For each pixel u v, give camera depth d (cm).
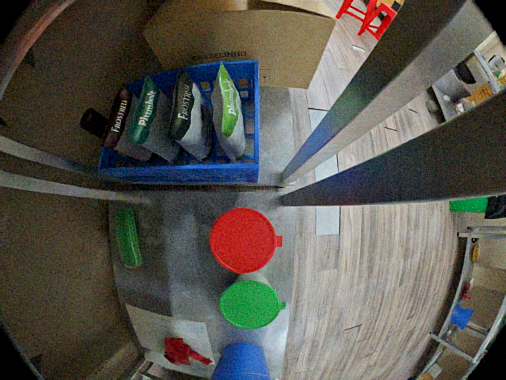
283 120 57.2
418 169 5.9
